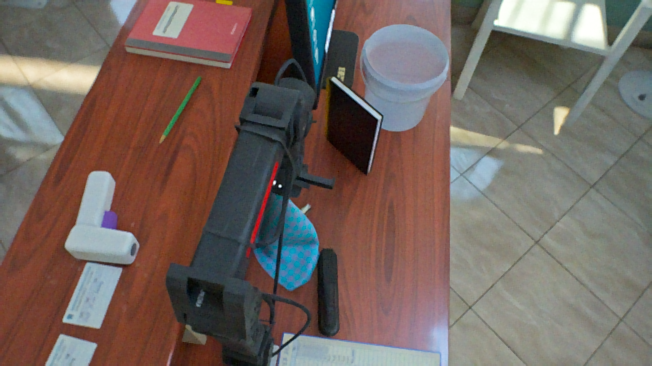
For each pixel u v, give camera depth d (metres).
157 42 0.905
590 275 1.779
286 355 0.870
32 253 0.701
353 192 1.063
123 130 0.821
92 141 0.807
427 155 1.122
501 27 1.842
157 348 0.641
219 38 0.917
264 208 0.544
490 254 1.807
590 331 1.671
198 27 0.930
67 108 2.077
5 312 0.656
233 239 0.489
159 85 0.876
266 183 0.526
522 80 2.271
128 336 0.647
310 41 0.897
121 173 0.778
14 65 2.193
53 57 2.227
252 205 0.509
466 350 1.623
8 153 1.947
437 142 1.142
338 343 0.885
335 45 1.277
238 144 0.542
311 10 0.872
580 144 2.091
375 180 1.081
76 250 0.666
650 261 1.818
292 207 0.847
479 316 1.685
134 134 0.818
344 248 0.994
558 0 1.928
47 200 0.747
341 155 1.112
